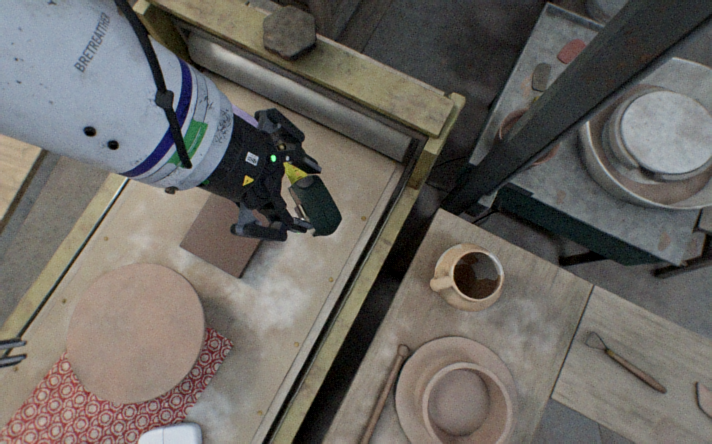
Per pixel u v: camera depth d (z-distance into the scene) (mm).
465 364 690
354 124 721
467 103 1736
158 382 645
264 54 635
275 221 414
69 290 756
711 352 773
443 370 688
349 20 1479
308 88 723
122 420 704
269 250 773
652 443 739
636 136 1041
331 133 824
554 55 1190
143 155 250
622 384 760
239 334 739
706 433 743
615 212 1088
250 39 639
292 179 485
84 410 707
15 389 719
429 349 760
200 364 723
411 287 798
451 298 682
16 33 180
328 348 746
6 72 183
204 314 672
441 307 789
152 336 661
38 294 766
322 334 1318
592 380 761
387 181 803
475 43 1799
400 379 749
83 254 772
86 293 675
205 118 268
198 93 265
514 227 1619
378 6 1492
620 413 749
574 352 772
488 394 743
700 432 743
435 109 613
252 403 714
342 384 1491
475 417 735
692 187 1092
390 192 800
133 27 219
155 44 248
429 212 1632
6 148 808
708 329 1537
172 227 782
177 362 652
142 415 705
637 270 1583
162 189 798
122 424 702
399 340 776
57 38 192
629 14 381
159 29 713
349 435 739
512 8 1838
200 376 719
